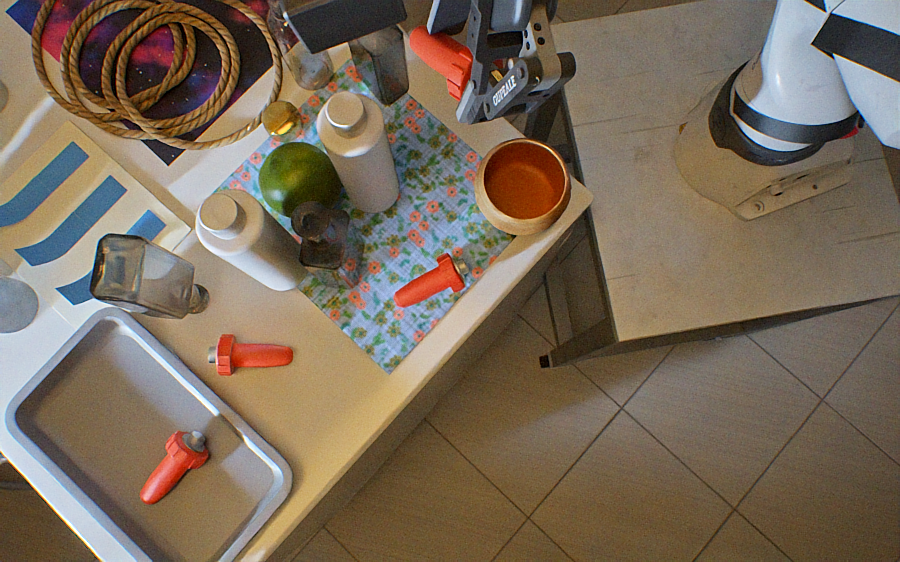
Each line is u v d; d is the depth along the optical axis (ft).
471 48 1.109
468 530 4.590
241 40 2.248
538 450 4.687
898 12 1.609
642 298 2.717
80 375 2.039
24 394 1.948
